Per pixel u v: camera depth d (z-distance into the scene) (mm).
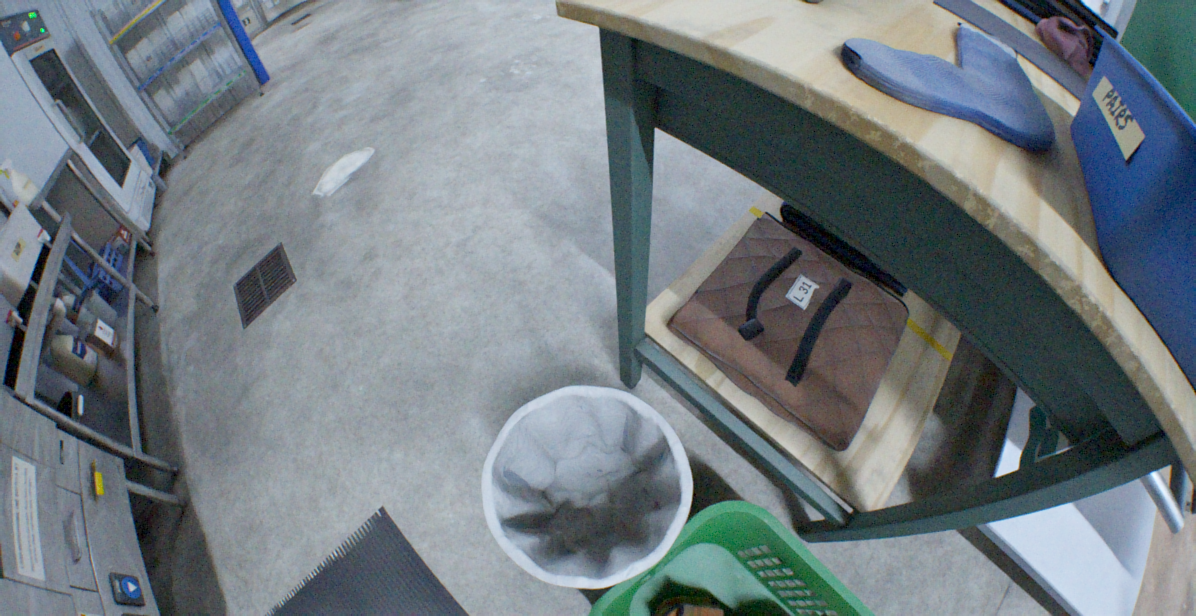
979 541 676
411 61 2189
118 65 1299
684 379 766
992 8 402
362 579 798
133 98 1689
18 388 332
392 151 1660
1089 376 143
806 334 701
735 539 733
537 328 1139
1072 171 160
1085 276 117
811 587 579
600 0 281
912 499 785
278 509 890
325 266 1340
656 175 1417
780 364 684
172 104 1879
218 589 736
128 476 907
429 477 941
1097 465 144
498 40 2186
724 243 903
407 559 829
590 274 1218
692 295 805
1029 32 364
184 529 827
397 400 1055
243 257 1434
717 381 741
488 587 796
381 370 1106
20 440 275
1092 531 411
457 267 1274
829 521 626
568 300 1178
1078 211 140
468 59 2079
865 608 488
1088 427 169
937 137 173
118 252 1285
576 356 1087
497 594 787
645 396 1015
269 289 1318
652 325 812
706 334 723
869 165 229
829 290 748
